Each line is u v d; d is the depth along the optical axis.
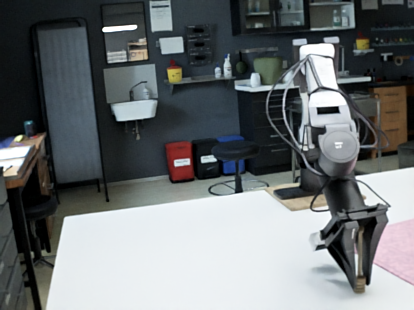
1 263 1.968
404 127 5.313
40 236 3.381
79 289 0.846
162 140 5.175
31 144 3.305
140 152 5.141
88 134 4.530
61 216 4.196
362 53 5.548
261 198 1.297
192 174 5.034
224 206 1.256
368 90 5.094
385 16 5.545
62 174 4.535
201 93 5.188
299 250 0.940
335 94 0.849
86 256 0.996
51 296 0.825
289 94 4.890
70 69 4.393
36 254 2.912
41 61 4.321
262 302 0.754
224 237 1.044
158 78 5.055
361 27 5.496
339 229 0.715
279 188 1.337
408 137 5.890
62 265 0.957
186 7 4.997
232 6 5.014
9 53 4.661
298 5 5.150
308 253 0.922
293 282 0.811
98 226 1.178
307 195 1.240
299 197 1.237
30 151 2.943
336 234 0.729
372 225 0.718
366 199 1.207
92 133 4.538
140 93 5.037
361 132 5.156
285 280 0.821
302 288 0.787
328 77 0.884
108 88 4.952
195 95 5.177
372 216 0.706
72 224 1.207
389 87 5.184
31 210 2.731
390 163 5.054
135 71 4.987
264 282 0.821
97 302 0.795
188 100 5.168
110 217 1.241
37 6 4.649
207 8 5.049
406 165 3.928
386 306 0.701
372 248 0.730
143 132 5.113
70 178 4.558
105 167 5.080
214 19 5.086
